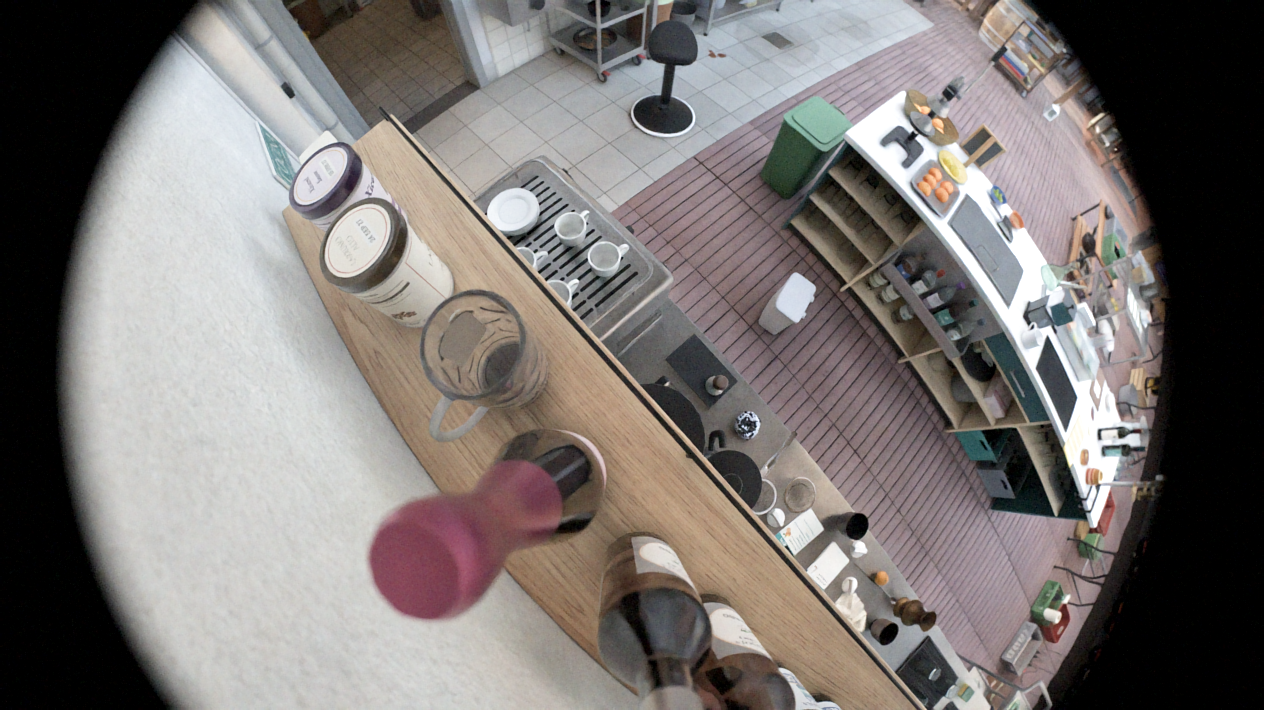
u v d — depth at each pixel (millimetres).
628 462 400
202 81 328
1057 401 1148
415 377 414
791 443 1152
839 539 1098
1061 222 2414
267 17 937
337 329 424
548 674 278
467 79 2489
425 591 83
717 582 379
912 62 2693
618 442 404
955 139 1294
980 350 1623
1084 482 1078
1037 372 1175
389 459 345
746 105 2438
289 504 183
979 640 1761
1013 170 2488
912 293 1533
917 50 2756
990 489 1929
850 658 357
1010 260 1249
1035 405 1256
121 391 95
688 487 396
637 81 2465
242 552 126
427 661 186
